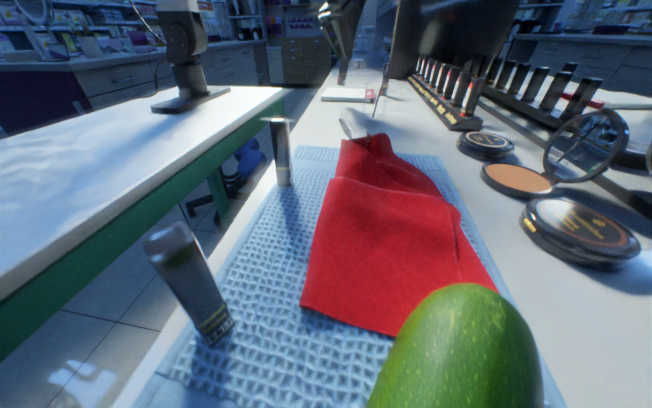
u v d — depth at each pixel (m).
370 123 0.427
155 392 0.112
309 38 4.399
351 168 0.242
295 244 0.187
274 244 0.187
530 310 0.143
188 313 0.105
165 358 0.123
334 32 0.467
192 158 0.302
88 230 0.192
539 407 0.071
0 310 0.149
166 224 1.543
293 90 4.858
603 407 0.106
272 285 0.157
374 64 1.108
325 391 0.111
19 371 0.883
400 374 0.080
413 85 0.657
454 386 0.070
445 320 0.086
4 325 0.151
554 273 0.163
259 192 0.253
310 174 0.276
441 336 0.081
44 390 0.834
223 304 0.121
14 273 0.152
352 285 0.153
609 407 0.106
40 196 0.216
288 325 0.136
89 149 0.302
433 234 0.179
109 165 0.264
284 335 0.131
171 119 0.399
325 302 0.140
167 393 0.111
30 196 0.216
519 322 0.084
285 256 0.177
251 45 2.932
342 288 0.150
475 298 0.091
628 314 0.139
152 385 0.114
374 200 0.212
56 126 0.382
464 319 0.084
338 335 0.131
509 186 0.239
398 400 0.074
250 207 0.232
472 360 0.073
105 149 0.301
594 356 0.122
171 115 0.418
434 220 0.187
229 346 0.127
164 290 1.147
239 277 0.163
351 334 0.131
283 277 0.162
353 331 0.132
